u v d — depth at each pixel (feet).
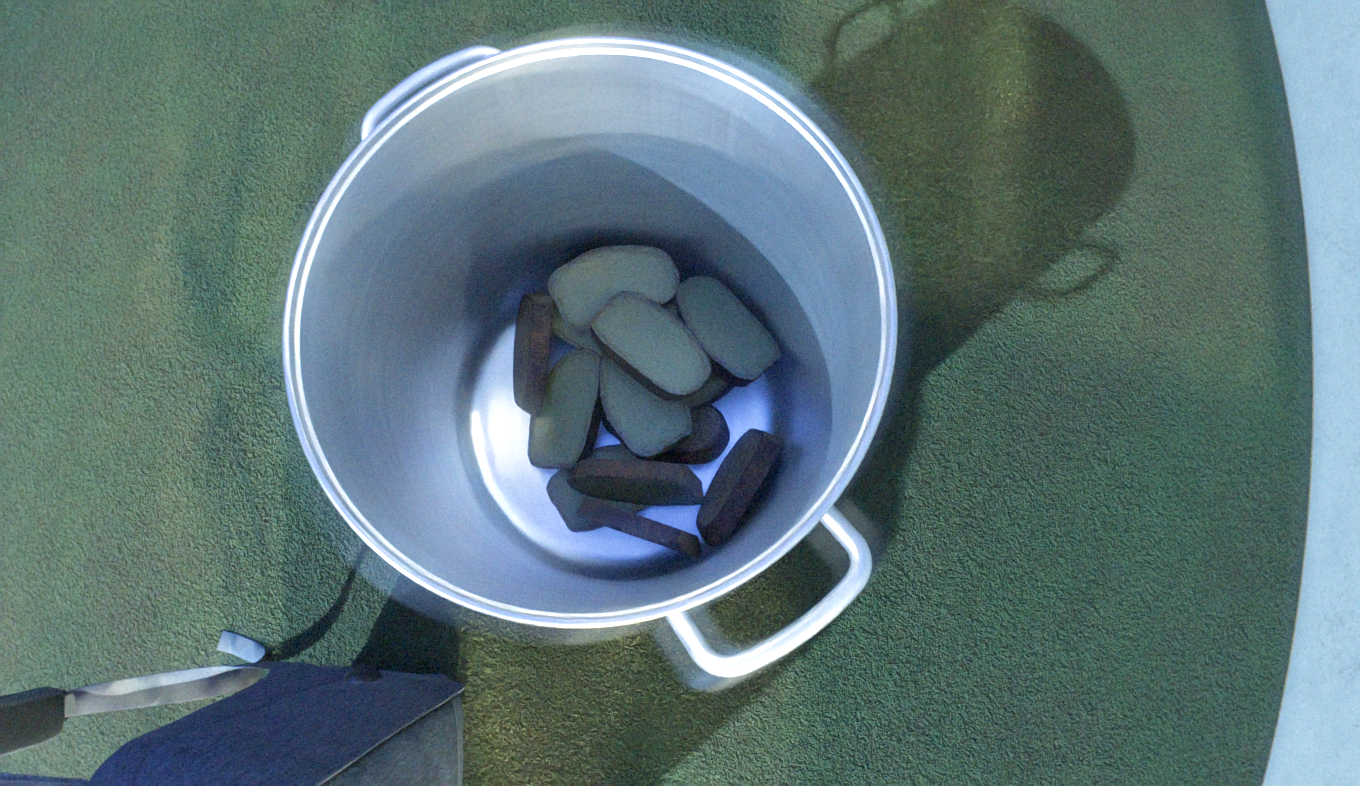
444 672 2.436
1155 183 2.863
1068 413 2.642
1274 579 2.496
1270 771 2.284
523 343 2.481
